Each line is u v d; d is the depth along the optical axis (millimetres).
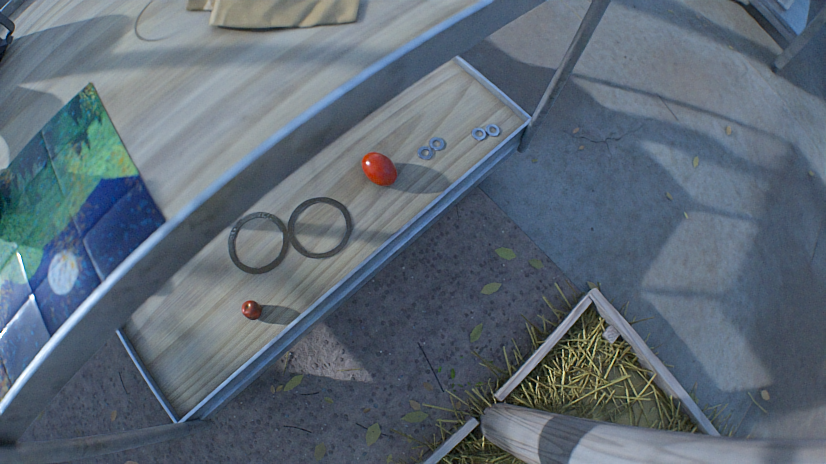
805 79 1237
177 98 277
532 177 964
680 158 1014
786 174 1041
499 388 775
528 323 860
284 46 294
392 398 802
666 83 1098
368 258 662
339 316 847
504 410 667
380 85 286
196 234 254
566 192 957
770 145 1073
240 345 627
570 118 1023
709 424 732
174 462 726
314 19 300
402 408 797
